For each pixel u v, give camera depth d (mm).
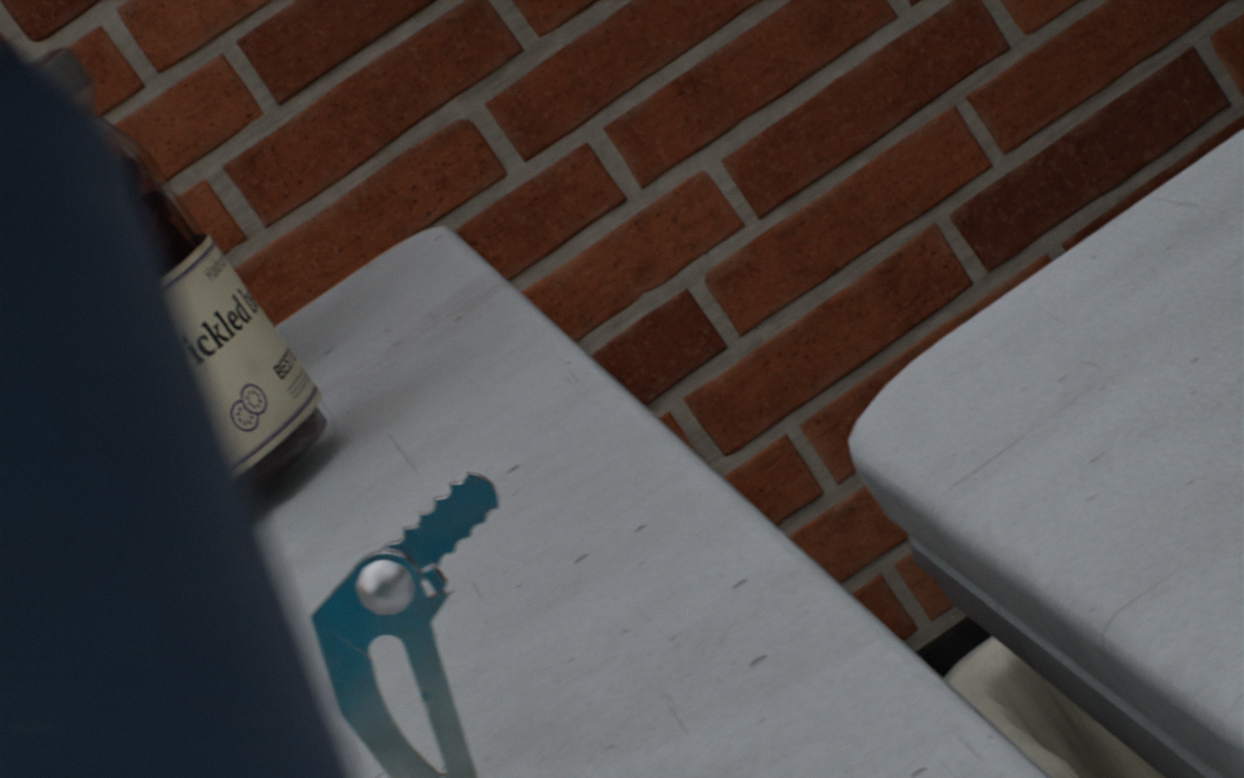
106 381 63
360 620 388
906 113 2318
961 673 947
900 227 2330
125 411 63
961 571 593
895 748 490
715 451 2336
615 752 568
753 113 2301
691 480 700
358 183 2262
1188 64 2347
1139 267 640
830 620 562
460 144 2267
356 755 665
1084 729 949
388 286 1204
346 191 2262
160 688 59
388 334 1107
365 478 912
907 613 2379
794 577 596
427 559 388
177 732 59
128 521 61
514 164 2279
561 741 592
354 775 65
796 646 560
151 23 2218
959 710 491
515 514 768
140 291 67
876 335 2339
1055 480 556
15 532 58
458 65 2258
